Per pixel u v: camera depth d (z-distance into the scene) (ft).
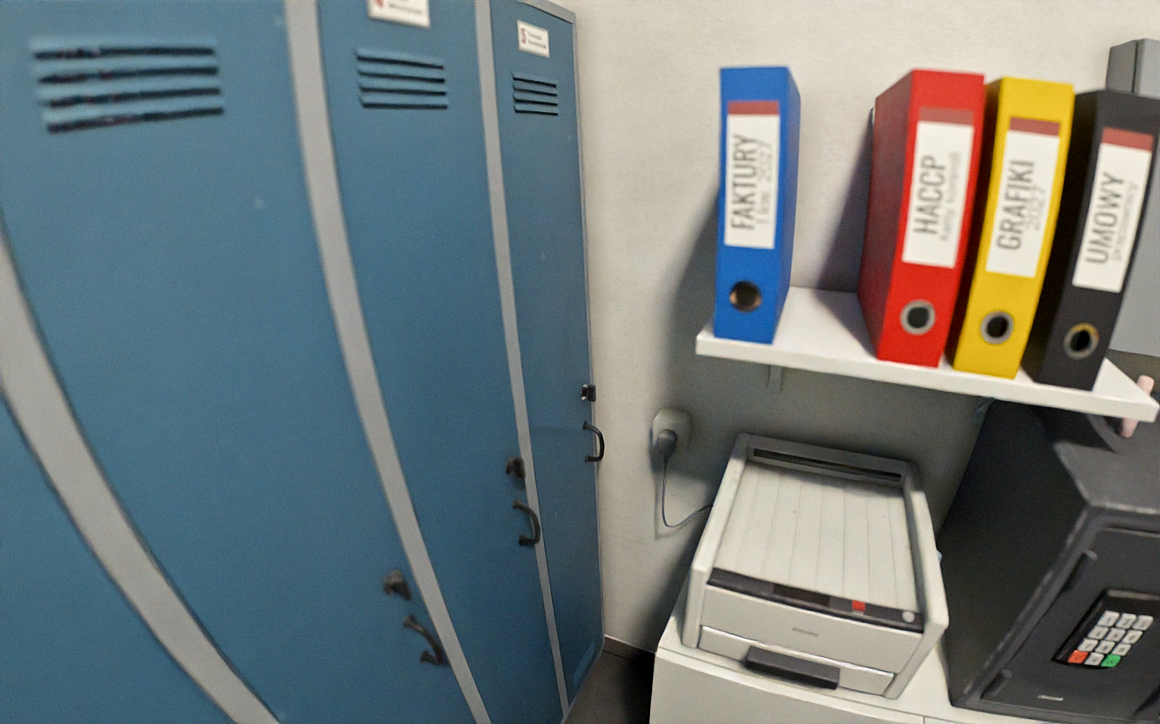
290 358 1.313
